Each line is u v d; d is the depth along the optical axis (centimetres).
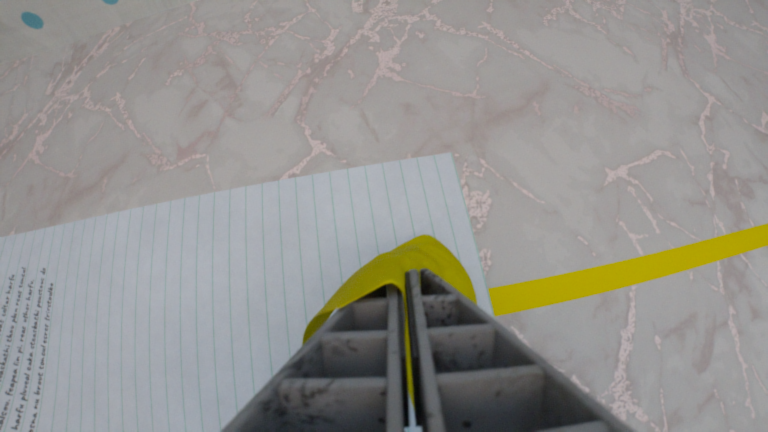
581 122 22.4
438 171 21.2
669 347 16.7
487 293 18.3
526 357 6.3
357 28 26.4
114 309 18.3
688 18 27.3
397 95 23.6
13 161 23.2
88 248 19.9
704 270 18.2
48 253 19.8
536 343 17.3
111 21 28.5
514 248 19.3
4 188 22.2
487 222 19.9
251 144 22.5
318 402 5.9
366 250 19.4
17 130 24.6
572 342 17.2
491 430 6.1
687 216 19.6
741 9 28.2
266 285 18.8
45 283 19.0
